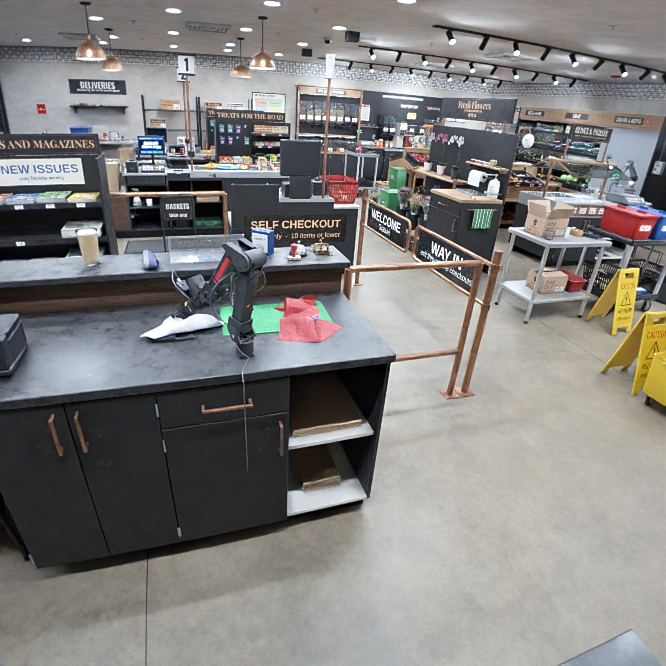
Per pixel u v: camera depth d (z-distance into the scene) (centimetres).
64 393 126.3
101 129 954.8
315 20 528.1
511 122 460.8
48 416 128.5
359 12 468.8
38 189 334.0
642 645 71.1
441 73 1045.8
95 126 948.1
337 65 1045.2
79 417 132.0
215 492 164.5
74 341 153.5
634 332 303.0
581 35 468.7
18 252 350.3
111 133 951.7
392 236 378.0
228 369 143.8
